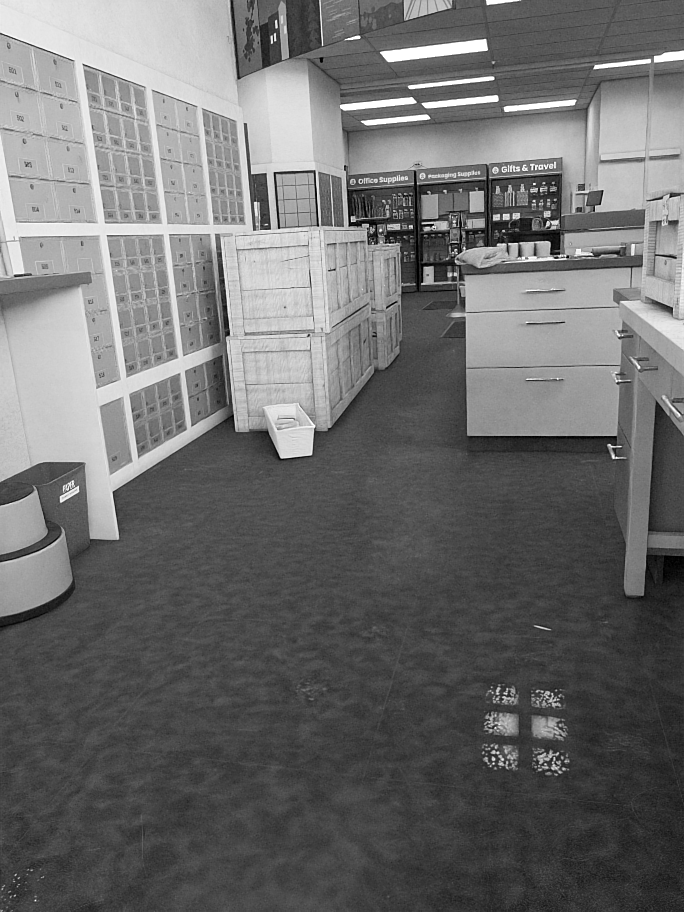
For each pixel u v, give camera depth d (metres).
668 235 1.751
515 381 3.546
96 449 2.797
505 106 12.537
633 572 2.171
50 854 1.390
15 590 2.254
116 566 2.652
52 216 3.040
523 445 3.706
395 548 2.658
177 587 2.457
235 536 2.859
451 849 1.345
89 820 1.468
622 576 2.341
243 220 5.105
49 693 1.904
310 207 8.821
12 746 1.706
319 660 1.978
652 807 1.412
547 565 2.450
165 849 1.385
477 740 1.629
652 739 1.597
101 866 1.355
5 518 2.252
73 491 2.716
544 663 1.900
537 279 3.393
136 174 3.694
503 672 1.873
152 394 3.875
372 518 2.956
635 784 1.473
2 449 2.729
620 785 1.473
